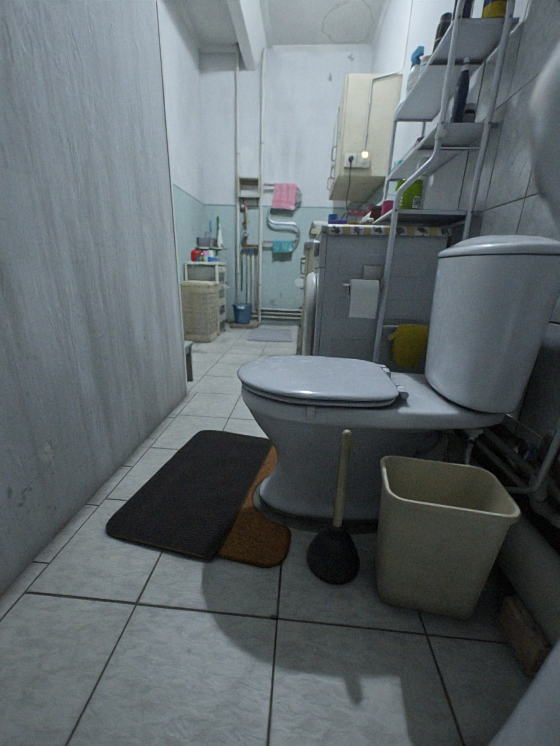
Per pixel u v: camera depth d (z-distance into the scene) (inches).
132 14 44.00
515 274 24.62
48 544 32.37
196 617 26.13
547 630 21.76
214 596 27.86
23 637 24.32
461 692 22.02
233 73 134.27
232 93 136.42
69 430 34.82
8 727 19.61
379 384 31.50
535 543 25.71
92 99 36.57
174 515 36.05
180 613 26.39
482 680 22.72
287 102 135.91
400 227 44.89
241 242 154.29
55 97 31.22
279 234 151.91
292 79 133.37
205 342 120.37
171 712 20.52
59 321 32.78
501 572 31.07
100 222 38.79
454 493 28.68
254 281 159.38
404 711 20.96
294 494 37.30
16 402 28.12
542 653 22.50
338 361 38.76
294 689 21.86
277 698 21.37
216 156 144.05
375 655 23.97
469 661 23.81
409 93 51.83
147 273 51.01
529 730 13.81
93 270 37.82
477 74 46.18
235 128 140.22
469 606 25.86
